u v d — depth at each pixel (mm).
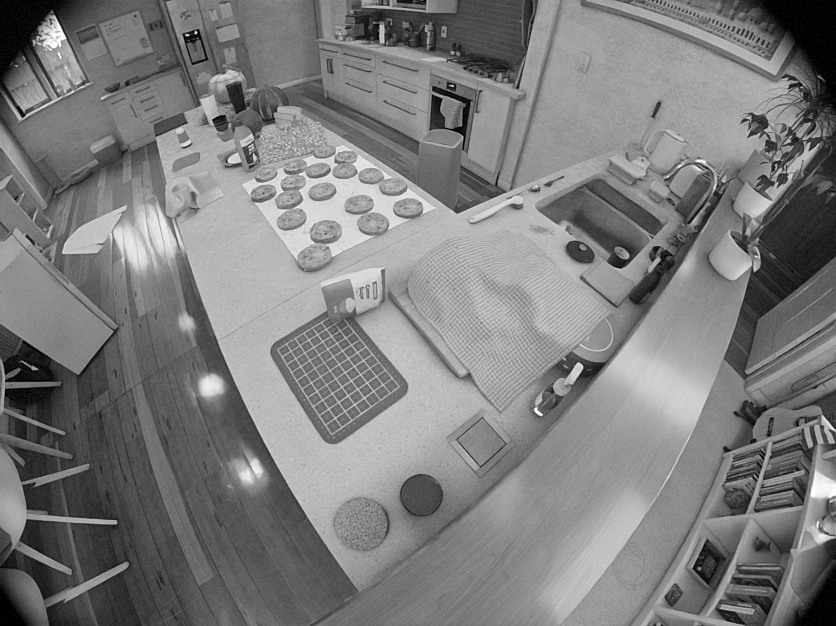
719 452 1425
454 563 329
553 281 727
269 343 735
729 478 1236
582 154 1944
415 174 2770
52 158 2777
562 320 692
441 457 609
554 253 943
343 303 709
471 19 2243
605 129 1697
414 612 296
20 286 1058
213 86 1614
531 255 841
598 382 464
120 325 1784
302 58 4299
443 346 719
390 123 3357
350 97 3567
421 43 2844
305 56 4300
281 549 1188
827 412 1039
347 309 736
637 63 1282
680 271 626
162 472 1312
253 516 1255
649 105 1381
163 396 1537
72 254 2209
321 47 3357
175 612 963
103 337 1667
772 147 635
